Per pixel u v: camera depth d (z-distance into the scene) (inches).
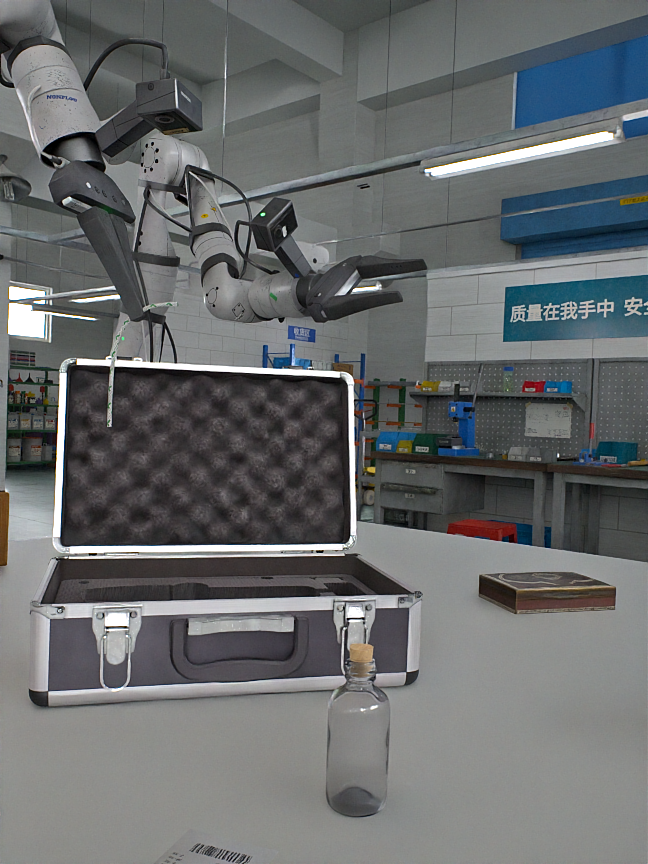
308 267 45.70
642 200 363.34
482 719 25.41
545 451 175.23
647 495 177.85
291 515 36.56
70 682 25.00
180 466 35.19
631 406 178.92
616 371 181.17
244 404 36.45
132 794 19.69
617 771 21.99
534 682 29.20
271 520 35.89
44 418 487.74
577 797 20.38
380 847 17.68
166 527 34.82
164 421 35.67
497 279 202.49
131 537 34.20
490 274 203.81
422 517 213.07
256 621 26.24
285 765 21.59
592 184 378.68
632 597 44.22
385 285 480.61
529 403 195.08
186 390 35.76
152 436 35.21
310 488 36.71
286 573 34.99
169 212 253.09
